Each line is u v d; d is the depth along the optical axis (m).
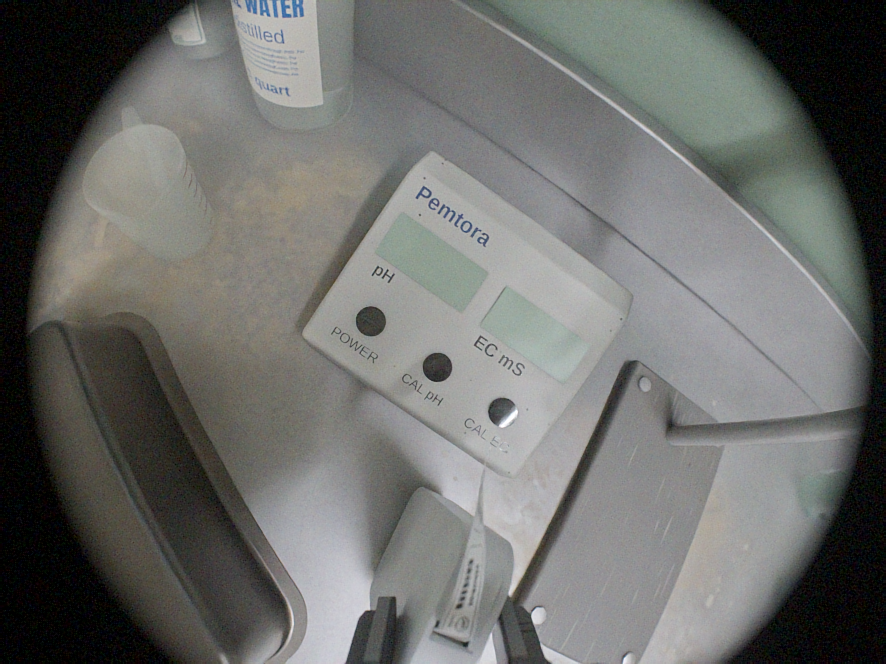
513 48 0.258
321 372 0.259
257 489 0.232
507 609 0.131
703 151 0.260
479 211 0.228
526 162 0.343
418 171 0.226
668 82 0.235
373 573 0.234
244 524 0.223
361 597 0.229
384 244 0.227
